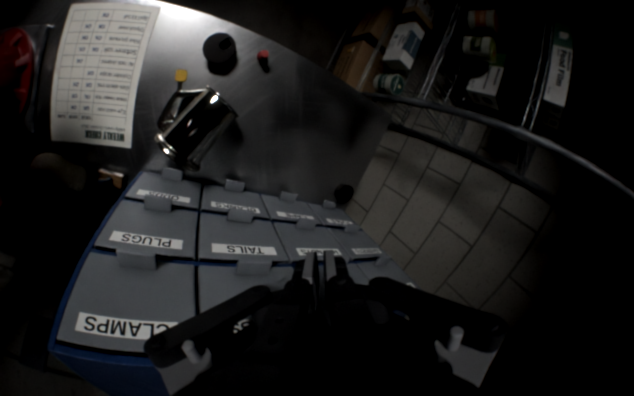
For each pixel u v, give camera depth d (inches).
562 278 12.57
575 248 11.70
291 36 37.15
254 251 10.36
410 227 36.41
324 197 22.01
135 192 9.20
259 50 11.45
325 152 18.97
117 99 8.11
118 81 7.53
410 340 2.36
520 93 19.23
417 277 33.08
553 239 14.95
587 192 10.72
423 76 36.48
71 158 7.51
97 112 7.57
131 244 6.35
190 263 7.66
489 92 19.67
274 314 2.27
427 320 2.11
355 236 18.13
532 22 12.96
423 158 35.87
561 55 6.19
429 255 32.05
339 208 24.10
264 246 11.19
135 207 8.25
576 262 11.18
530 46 15.28
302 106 15.45
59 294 6.25
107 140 8.96
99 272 4.34
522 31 15.57
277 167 17.46
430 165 34.43
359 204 48.97
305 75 14.05
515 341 15.66
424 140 35.96
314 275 3.70
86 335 2.45
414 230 35.57
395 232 39.12
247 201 15.21
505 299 19.30
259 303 2.89
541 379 9.28
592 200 9.96
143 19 6.15
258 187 17.61
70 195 7.53
